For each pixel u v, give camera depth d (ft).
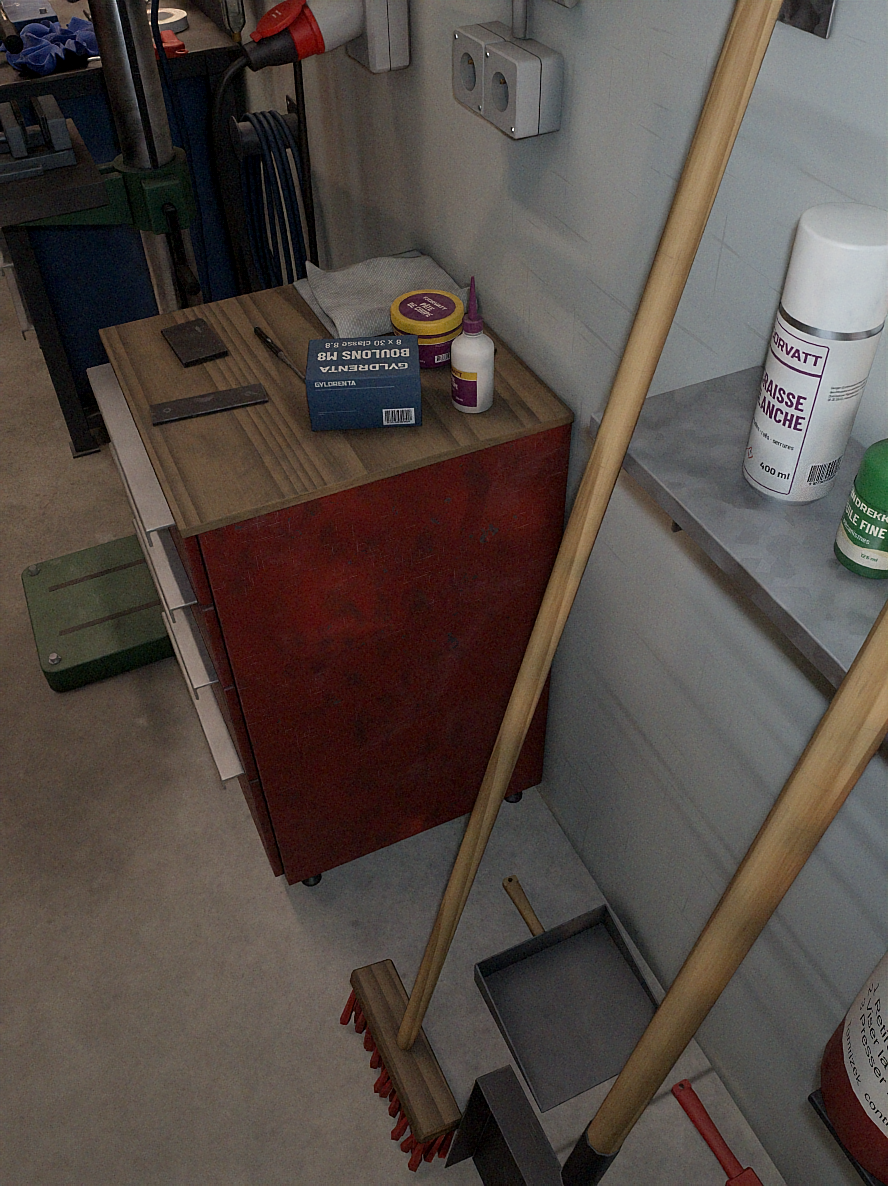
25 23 6.803
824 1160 3.882
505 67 3.209
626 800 4.631
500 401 3.939
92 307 7.673
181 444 3.780
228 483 3.601
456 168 4.190
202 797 5.819
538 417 3.855
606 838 5.018
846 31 2.133
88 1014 4.900
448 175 4.286
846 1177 3.754
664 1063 2.737
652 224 3.035
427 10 3.965
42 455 8.273
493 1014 4.824
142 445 3.931
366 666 4.334
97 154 6.970
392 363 3.728
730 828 3.780
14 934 5.212
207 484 3.600
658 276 2.185
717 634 3.438
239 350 4.261
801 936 3.532
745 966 4.017
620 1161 4.374
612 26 2.895
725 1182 4.297
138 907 5.318
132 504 4.306
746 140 2.537
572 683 4.798
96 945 5.164
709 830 3.946
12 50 5.392
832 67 2.202
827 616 2.073
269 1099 4.598
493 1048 4.751
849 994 3.349
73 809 5.772
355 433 3.804
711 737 3.701
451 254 4.526
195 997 4.958
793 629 2.086
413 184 4.677
